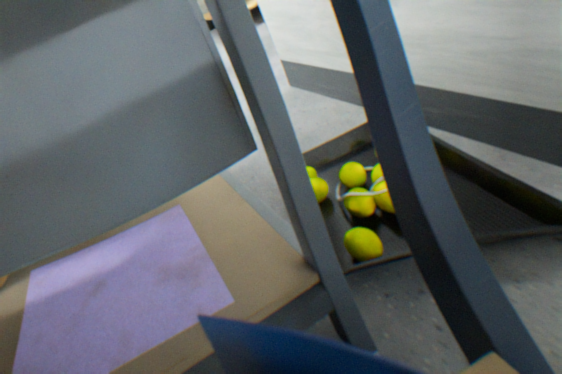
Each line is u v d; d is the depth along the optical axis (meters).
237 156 0.490
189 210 0.774
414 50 0.801
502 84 0.639
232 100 0.489
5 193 0.442
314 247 0.459
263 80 0.442
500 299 0.299
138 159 0.469
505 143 0.686
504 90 0.641
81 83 0.458
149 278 0.606
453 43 0.692
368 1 0.276
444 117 0.788
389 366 0.108
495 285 0.298
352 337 0.470
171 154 0.475
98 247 0.770
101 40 0.462
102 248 0.761
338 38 1.098
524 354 0.300
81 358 0.491
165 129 0.474
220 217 0.698
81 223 0.457
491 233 0.529
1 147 0.442
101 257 0.728
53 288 0.678
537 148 0.643
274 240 0.562
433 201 0.290
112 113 0.464
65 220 0.453
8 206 0.442
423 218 0.293
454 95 0.739
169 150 0.475
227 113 0.488
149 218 0.811
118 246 0.746
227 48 0.463
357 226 0.682
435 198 0.290
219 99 0.486
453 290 0.303
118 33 0.465
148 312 0.526
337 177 0.856
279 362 0.133
